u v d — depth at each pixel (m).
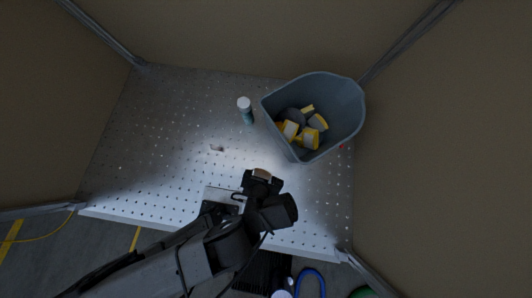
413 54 0.432
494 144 0.248
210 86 0.742
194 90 0.737
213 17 0.487
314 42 0.518
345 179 0.625
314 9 0.418
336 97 0.512
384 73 0.541
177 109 0.713
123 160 0.657
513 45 0.245
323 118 0.645
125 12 0.519
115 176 0.641
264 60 0.639
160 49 0.674
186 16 0.498
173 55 0.700
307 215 0.593
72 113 0.575
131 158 0.659
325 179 0.626
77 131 0.598
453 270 0.273
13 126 0.449
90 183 0.635
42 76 0.488
